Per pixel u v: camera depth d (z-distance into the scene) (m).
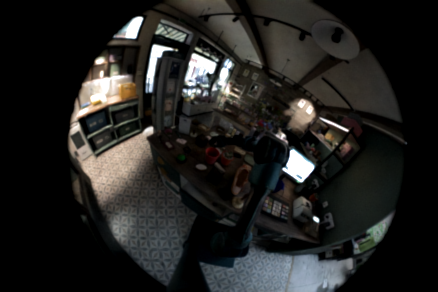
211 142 0.735
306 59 1.208
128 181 0.837
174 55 0.449
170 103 0.785
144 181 1.005
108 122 0.720
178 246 0.670
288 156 0.286
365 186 0.345
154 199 0.932
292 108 4.268
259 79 4.154
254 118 2.214
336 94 1.547
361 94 0.677
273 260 0.847
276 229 0.501
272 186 0.276
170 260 0.488
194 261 0.097
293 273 0.636
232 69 3.874
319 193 0.912
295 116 4.399
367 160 0.405
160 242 0.595
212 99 3.695
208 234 0.434
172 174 0.669
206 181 0.592
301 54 1.147
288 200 0.751
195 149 0.754
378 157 0.273
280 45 1.233
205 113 3.605
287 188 0.873
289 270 0.693
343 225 0.371
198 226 0.447
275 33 0.885
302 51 1.027
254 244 1.022
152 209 0.827
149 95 1.660
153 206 0.862
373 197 0.219
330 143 0.884
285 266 0.761
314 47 0.706
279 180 0.745
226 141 0.651
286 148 0.292
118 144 1.028
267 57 2.220
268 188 0.266
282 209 0.607
